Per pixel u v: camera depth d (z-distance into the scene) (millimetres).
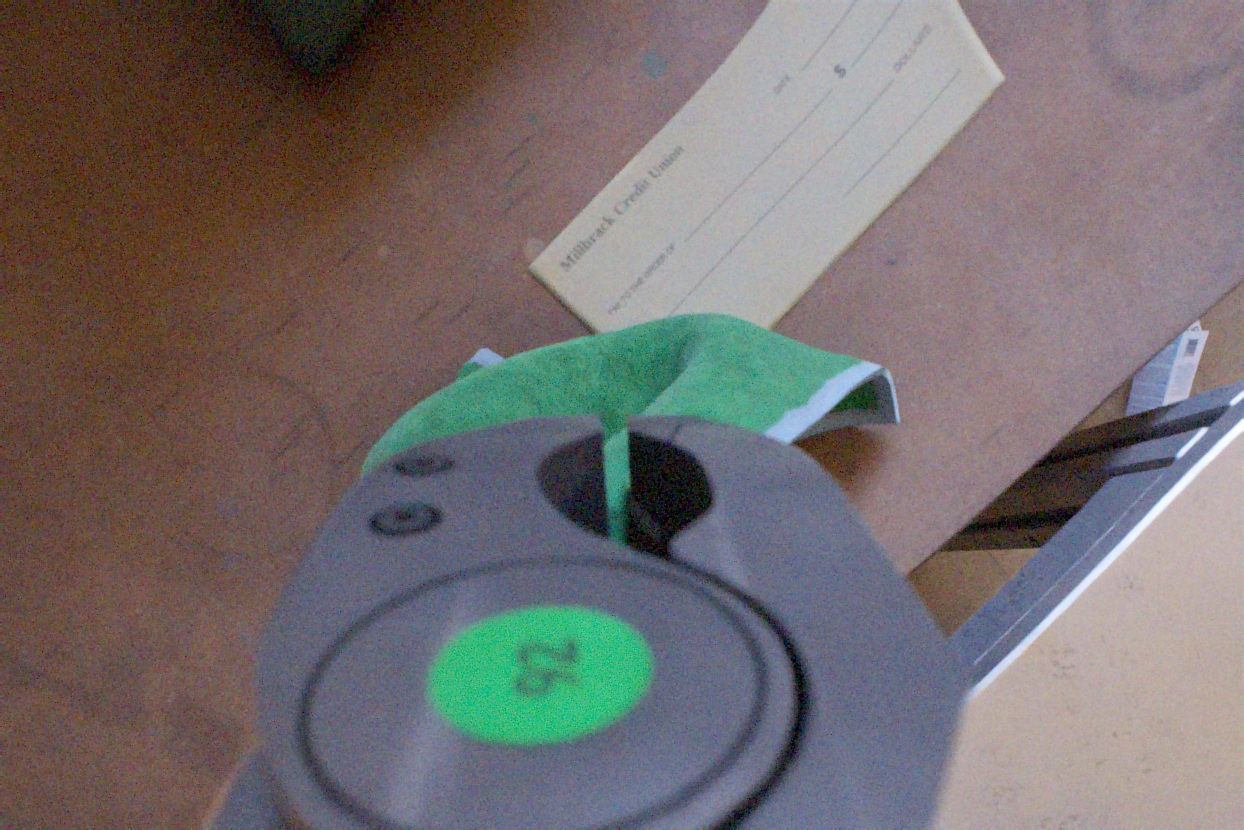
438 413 191
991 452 239
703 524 82
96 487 230
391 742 52
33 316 224
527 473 94
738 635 64
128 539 233
